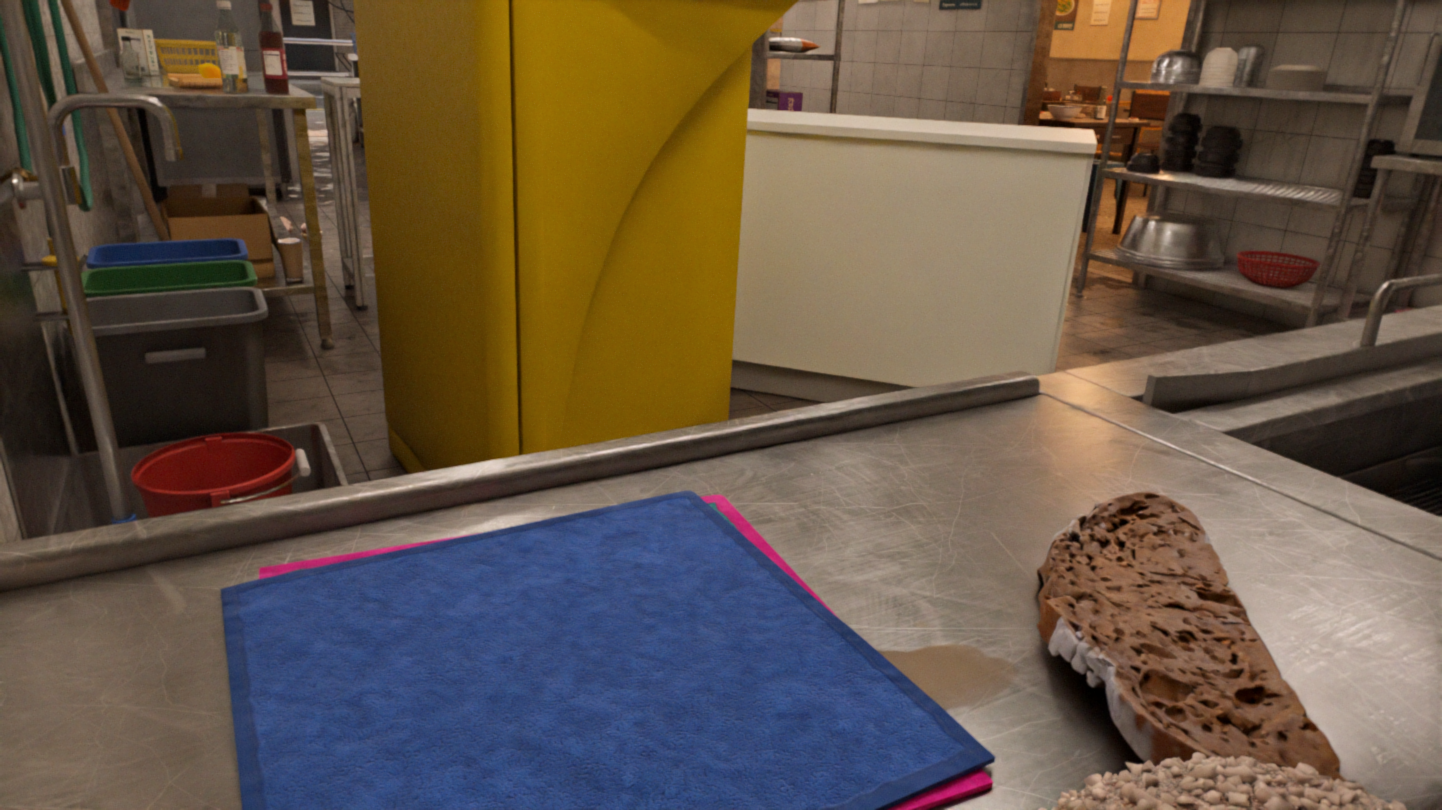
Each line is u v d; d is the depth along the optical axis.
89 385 1.326
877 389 2.865
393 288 2.174
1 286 1.349
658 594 0.333
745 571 0.350
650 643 0.306
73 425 1.801
